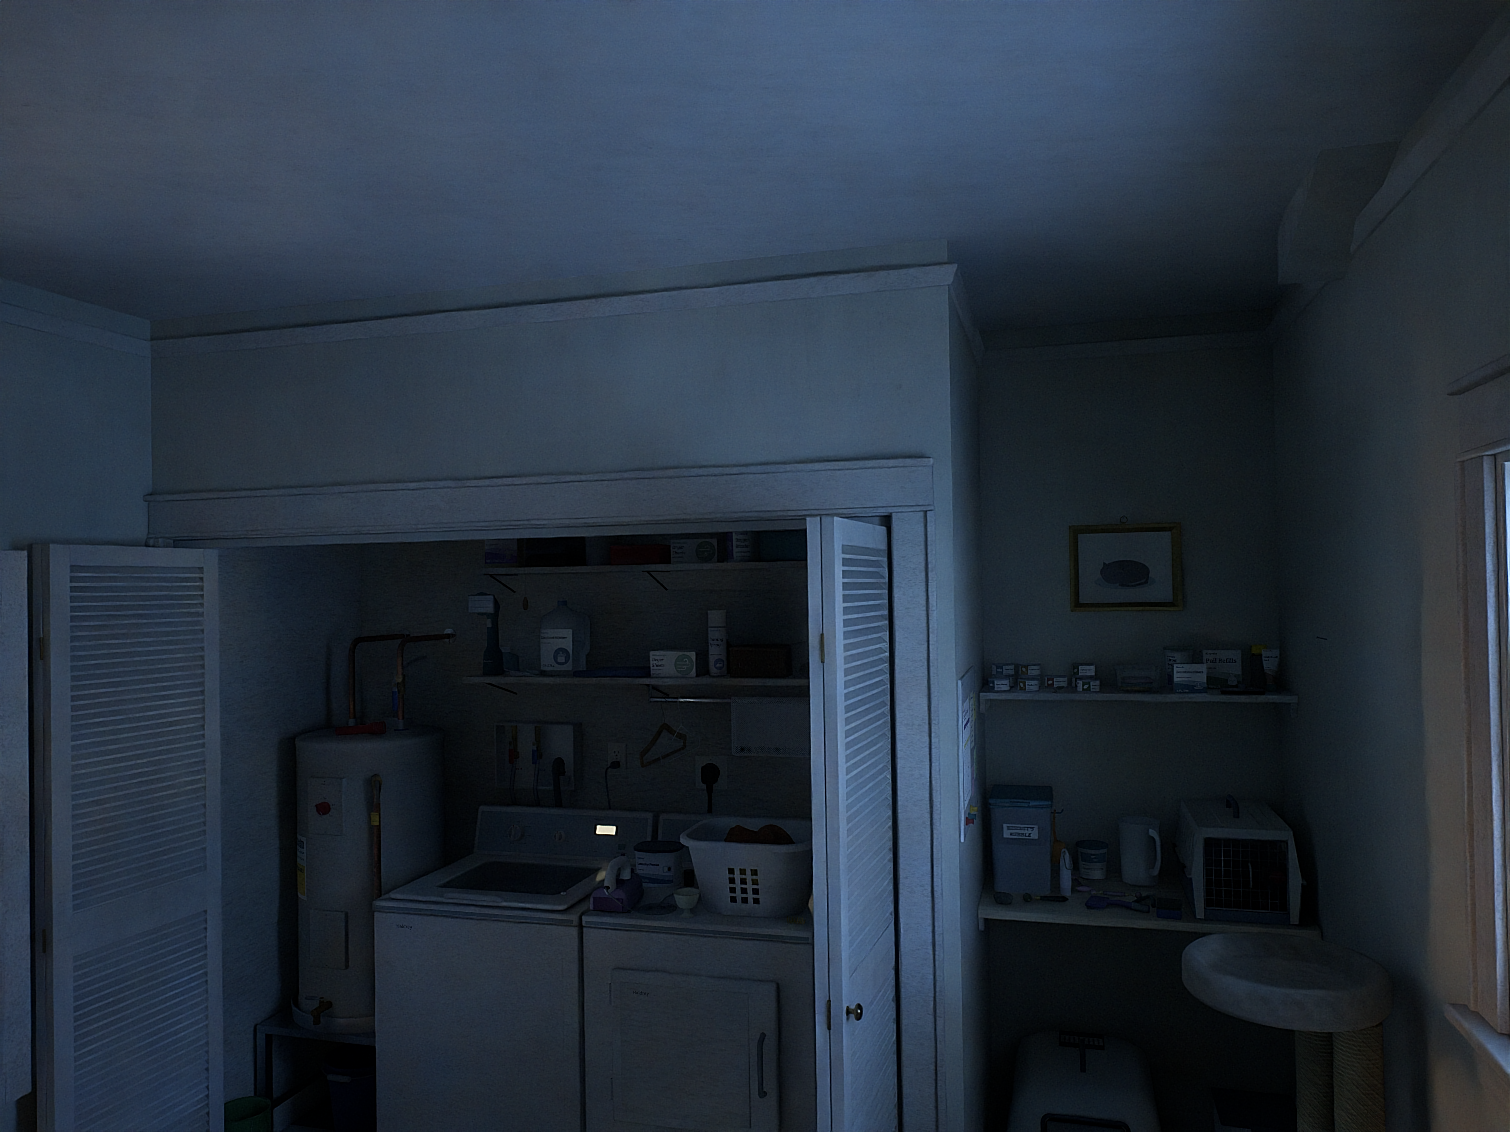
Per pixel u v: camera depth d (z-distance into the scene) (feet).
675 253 8.942
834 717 7.281
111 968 9.618
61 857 9.183
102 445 10.259
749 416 9.106
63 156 6.772
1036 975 11.656
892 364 8.778
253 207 7.718
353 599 13.862
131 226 8.070
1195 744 11.237
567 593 13.208
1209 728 11.202
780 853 9.972
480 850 12.751
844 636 7.609
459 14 5.185
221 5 5.071
